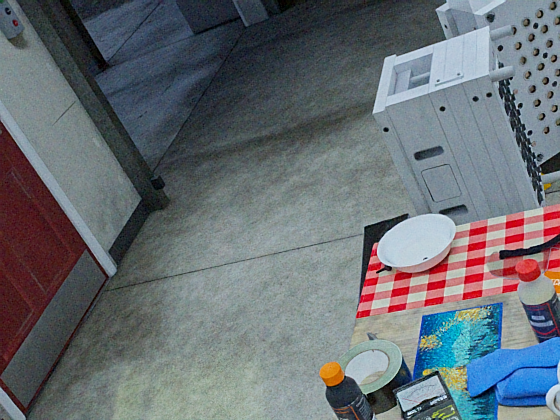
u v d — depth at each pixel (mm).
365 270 2690
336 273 3379
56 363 3793
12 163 3817
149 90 6601
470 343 1393
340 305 3193
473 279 1529
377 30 5415
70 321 3922
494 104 2514
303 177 4197
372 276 1676
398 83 2767
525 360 1244
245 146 4843
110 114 4379
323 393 2834
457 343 1407
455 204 2751
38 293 3780
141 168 4519
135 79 7040
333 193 3926
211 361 3273
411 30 5151
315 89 5071
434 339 1440
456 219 2785
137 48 7877
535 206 2690
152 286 3980
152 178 4563
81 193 4198
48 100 4133
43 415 3496
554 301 1249
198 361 3312
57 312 3859
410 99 2565
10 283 3658
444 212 2821
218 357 3274
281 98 5201
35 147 3974
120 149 4471
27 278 3741
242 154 4769
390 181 3781
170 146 5388
